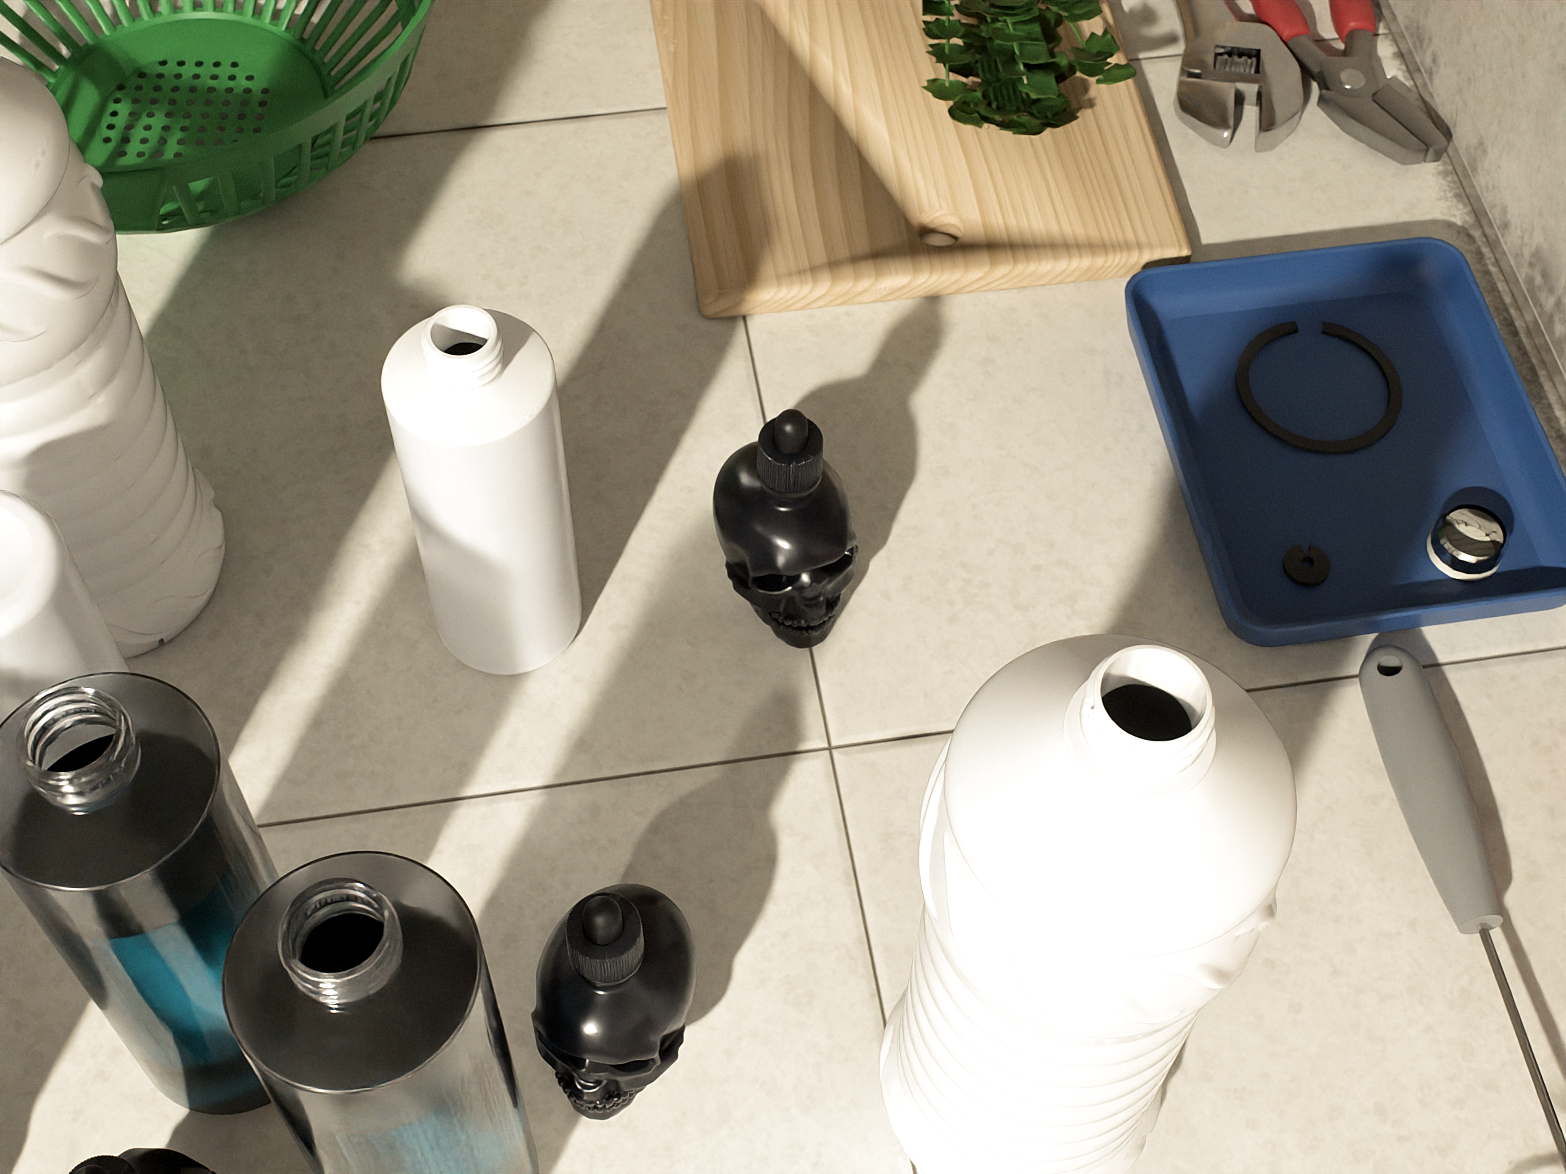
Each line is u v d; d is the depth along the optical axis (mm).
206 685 721
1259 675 732
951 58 836
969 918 471
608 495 768
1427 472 776
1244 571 751
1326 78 876
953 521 765
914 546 758
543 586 684
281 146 739
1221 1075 652
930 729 717
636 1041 599
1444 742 695
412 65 809
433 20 903
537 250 832
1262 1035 660
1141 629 741
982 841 453
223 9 886
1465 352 805
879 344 810
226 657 727
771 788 704
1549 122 794
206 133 851
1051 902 445
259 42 879
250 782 701
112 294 613
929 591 748
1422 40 893
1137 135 854
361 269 825
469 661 719
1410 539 760
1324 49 904
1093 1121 552
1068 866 443
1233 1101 648
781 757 710
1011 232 824
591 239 836
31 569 556
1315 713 724
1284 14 892
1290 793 462
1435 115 884
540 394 615
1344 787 708
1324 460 778
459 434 606
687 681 726
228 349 802
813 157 844
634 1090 626
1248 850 448
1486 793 708
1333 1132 643
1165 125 877
